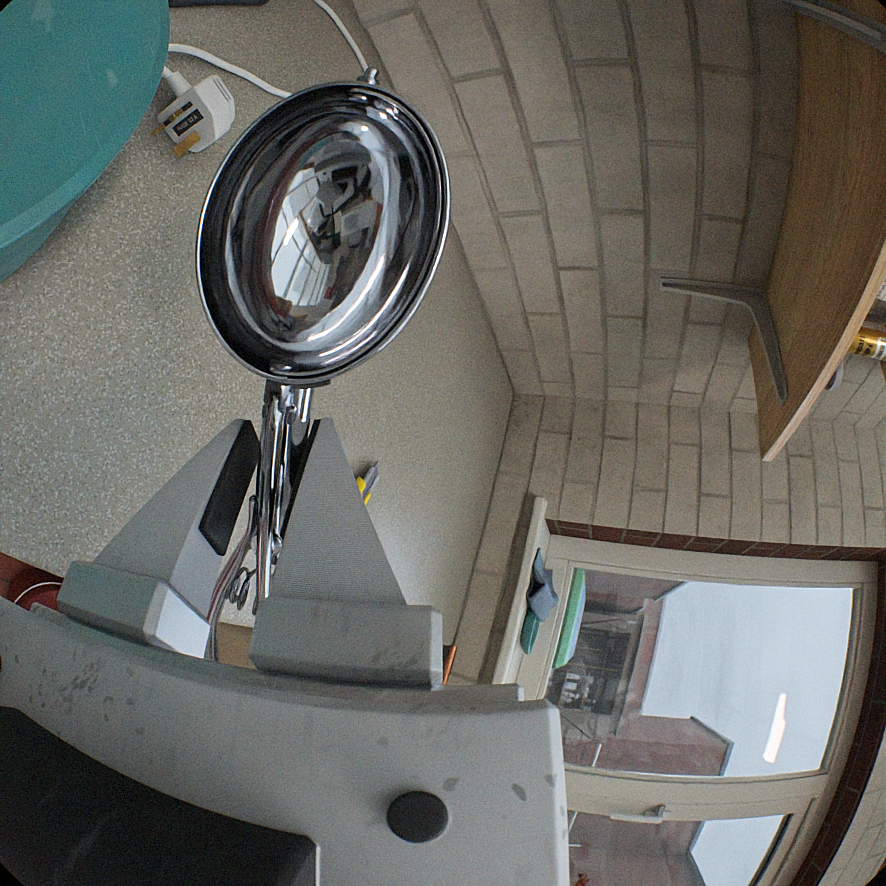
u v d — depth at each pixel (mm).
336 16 269
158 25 84
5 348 123
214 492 78
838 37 89
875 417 597
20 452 138
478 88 382
